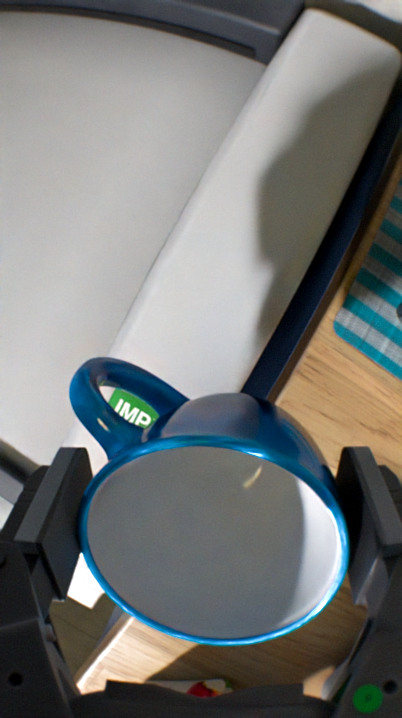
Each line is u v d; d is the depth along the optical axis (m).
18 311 0.231
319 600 0.091
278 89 0.144
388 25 0.174
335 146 0.144
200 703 0.051
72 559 0.100
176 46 0.183
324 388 0.202
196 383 0.176
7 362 0.238
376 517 0.078
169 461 0.140
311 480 0.079
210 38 0.166
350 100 0.137
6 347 0.237
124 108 0.198
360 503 0.086
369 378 0.196
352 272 0.189
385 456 0.200
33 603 0.067
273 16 0.134
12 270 0.228
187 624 0.111
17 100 0.209
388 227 0.178
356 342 0.193
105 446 0.100
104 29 0.188
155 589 0.119
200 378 0.175
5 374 0.240
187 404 0.108
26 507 0.098
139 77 0.192
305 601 0.097
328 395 0.202
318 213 0.153
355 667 0.050
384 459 0.200
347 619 0.219
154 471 0.135
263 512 0.139
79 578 0.208
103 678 0.268
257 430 0.087
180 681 0.250
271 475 0.138
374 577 0.075
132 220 0.209
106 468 0.092
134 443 0.093
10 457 0.249
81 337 0.226
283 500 0.134
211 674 0.247
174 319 0.174
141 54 0.188
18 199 0.220
